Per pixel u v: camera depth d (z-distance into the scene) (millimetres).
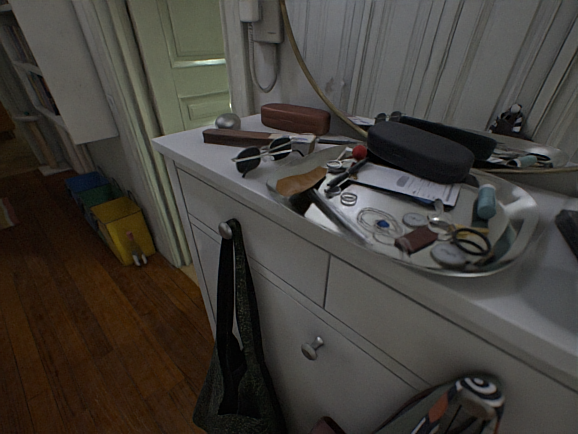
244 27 655
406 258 272
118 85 1353
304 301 450
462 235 303
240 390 605
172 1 1304
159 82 1409
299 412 701
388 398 404
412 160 402
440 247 281
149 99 1454
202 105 1615
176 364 1483
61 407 1314
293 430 806
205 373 1446
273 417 714
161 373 1445
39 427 1249
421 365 328
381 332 352
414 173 413
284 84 662
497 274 259
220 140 536
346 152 478
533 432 263
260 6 585
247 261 523
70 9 1328
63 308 1774
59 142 3471
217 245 601
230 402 633
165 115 1496
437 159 375
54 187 3096
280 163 468
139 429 1244
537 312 225
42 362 1490
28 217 2611
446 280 253
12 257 2161
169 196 1751
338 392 506
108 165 2222
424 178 411
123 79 1352
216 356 626
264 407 656
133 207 2113
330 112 609
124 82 1360
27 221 2558
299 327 502
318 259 377
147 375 1436
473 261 269
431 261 269
